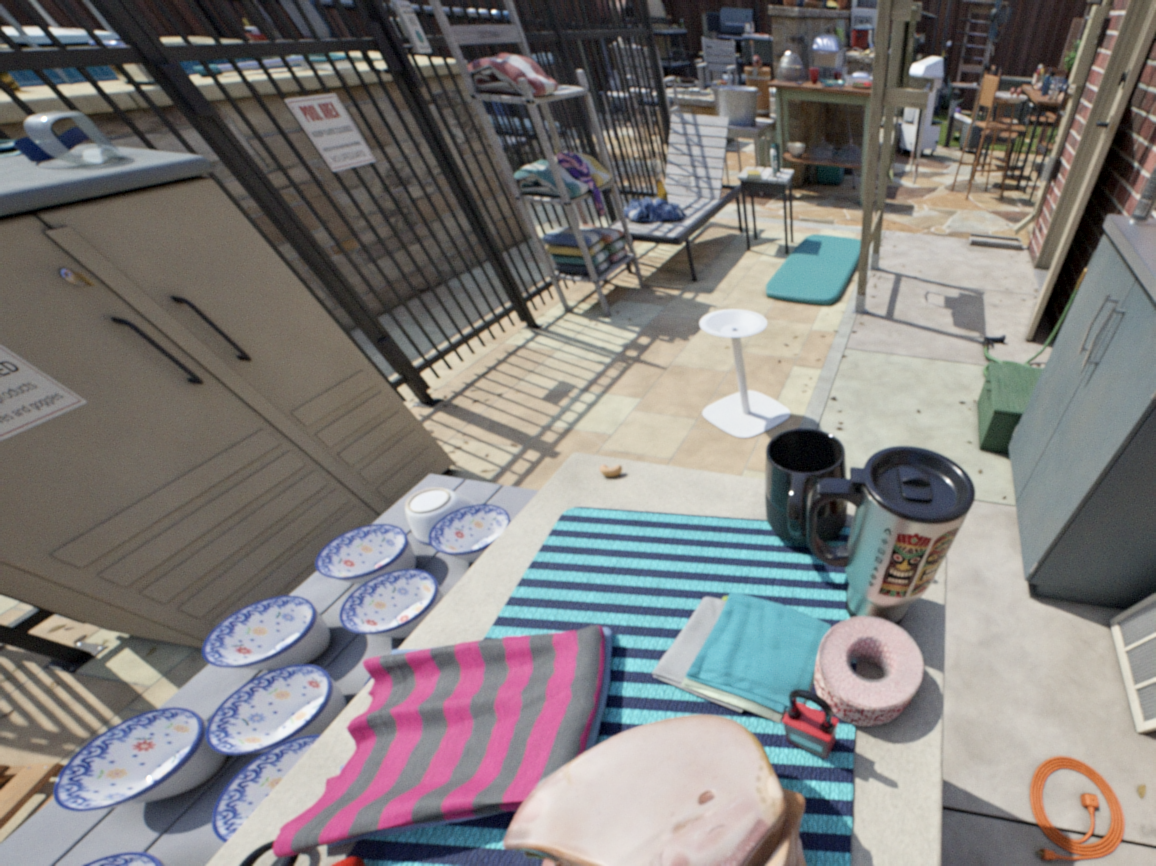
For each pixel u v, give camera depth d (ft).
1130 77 6.422
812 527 0.996
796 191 16.461
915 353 9.015
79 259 3.106
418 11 11.115
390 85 8.456
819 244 12.423
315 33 5.191
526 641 1.110
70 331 3.129
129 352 3.382
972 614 5.122
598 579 1.367
